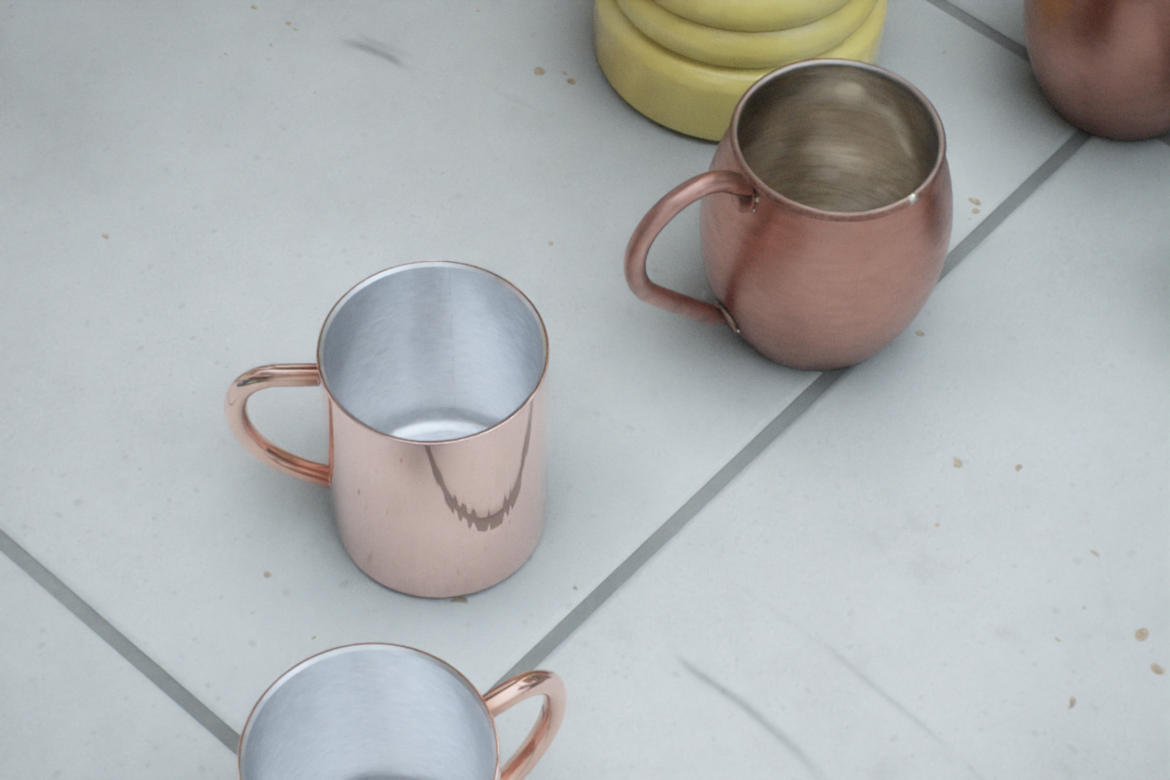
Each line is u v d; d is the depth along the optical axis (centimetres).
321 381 79.0
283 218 95.8
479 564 83.8
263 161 97.6
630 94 98.8
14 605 84.8
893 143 91.3
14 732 81.8
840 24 95.2
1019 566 86.6
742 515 87.7
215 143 98.1
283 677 72.3
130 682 83.1
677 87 96.5
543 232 95.6
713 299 93.7
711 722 82.6
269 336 92.2
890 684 83.6
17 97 99.4
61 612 84.7
